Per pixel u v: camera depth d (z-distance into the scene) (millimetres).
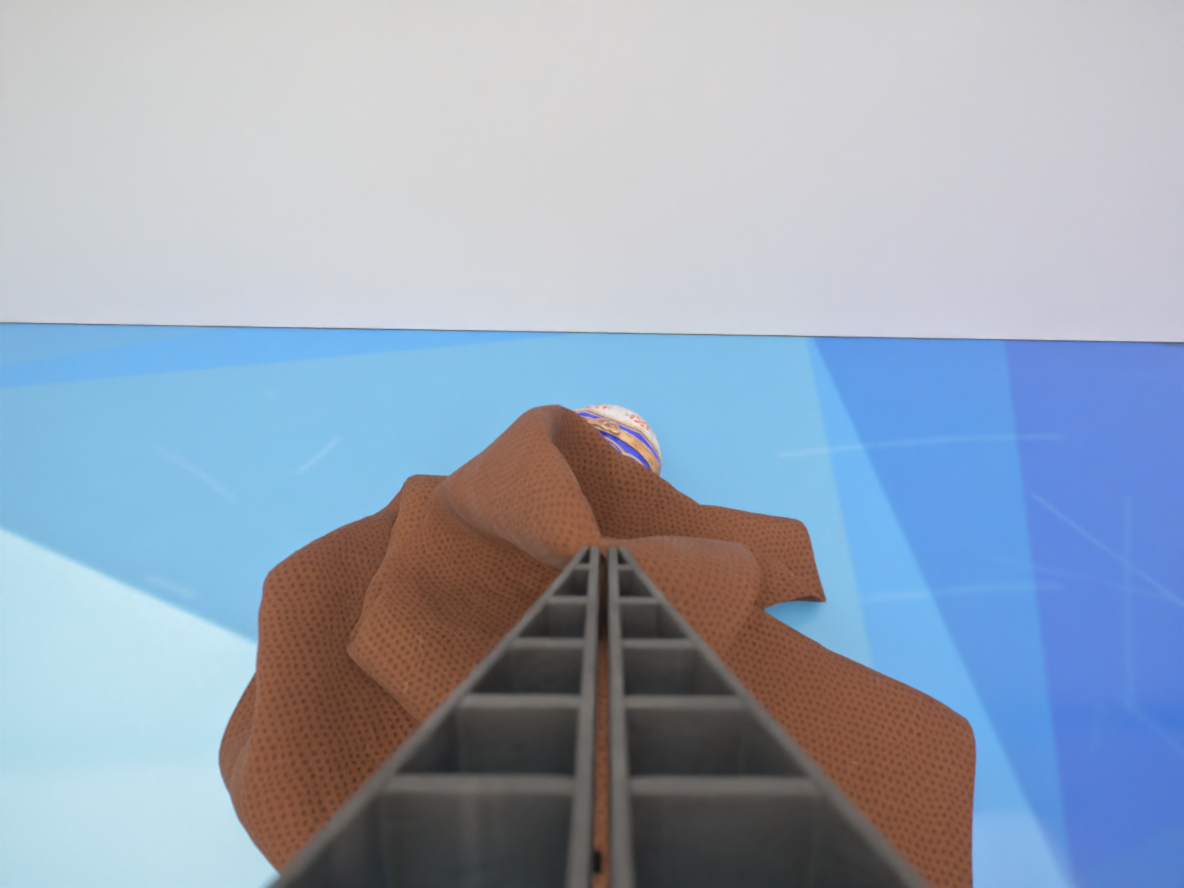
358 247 281
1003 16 222
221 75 225
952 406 309
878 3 217
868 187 270
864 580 245
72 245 274
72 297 295
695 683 102
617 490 231
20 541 234
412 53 222
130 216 265
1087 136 257
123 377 288
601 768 143
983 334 340
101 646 211
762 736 82
